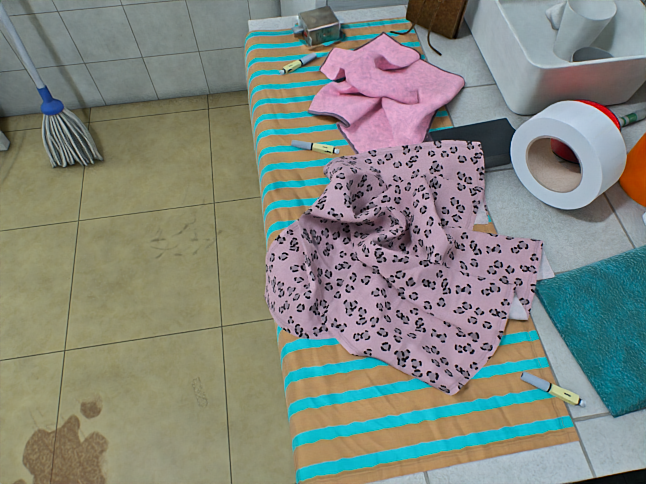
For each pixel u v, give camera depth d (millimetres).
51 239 1573
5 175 1703
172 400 1320
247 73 719
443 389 460
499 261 540
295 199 583
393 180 598
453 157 581
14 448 1256
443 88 658
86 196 1660
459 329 495
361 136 633
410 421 456
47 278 1503
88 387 1336
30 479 1220
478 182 588
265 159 615
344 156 611
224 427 1285
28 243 1565
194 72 1812
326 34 716
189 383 1343
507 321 507
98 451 1253
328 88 659
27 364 1367
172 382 1344
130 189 1676
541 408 463
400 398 467
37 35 1588
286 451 1256
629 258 532
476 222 567
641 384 468
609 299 515
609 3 661
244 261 1536
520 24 751
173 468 1235
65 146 1643
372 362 485
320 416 456
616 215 576
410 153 604
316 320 499
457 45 730
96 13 1557
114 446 1260
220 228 1598
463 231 551
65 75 1733
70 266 1524
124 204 1644
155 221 1610
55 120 1589
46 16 1539
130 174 1709
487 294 510
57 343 1398
